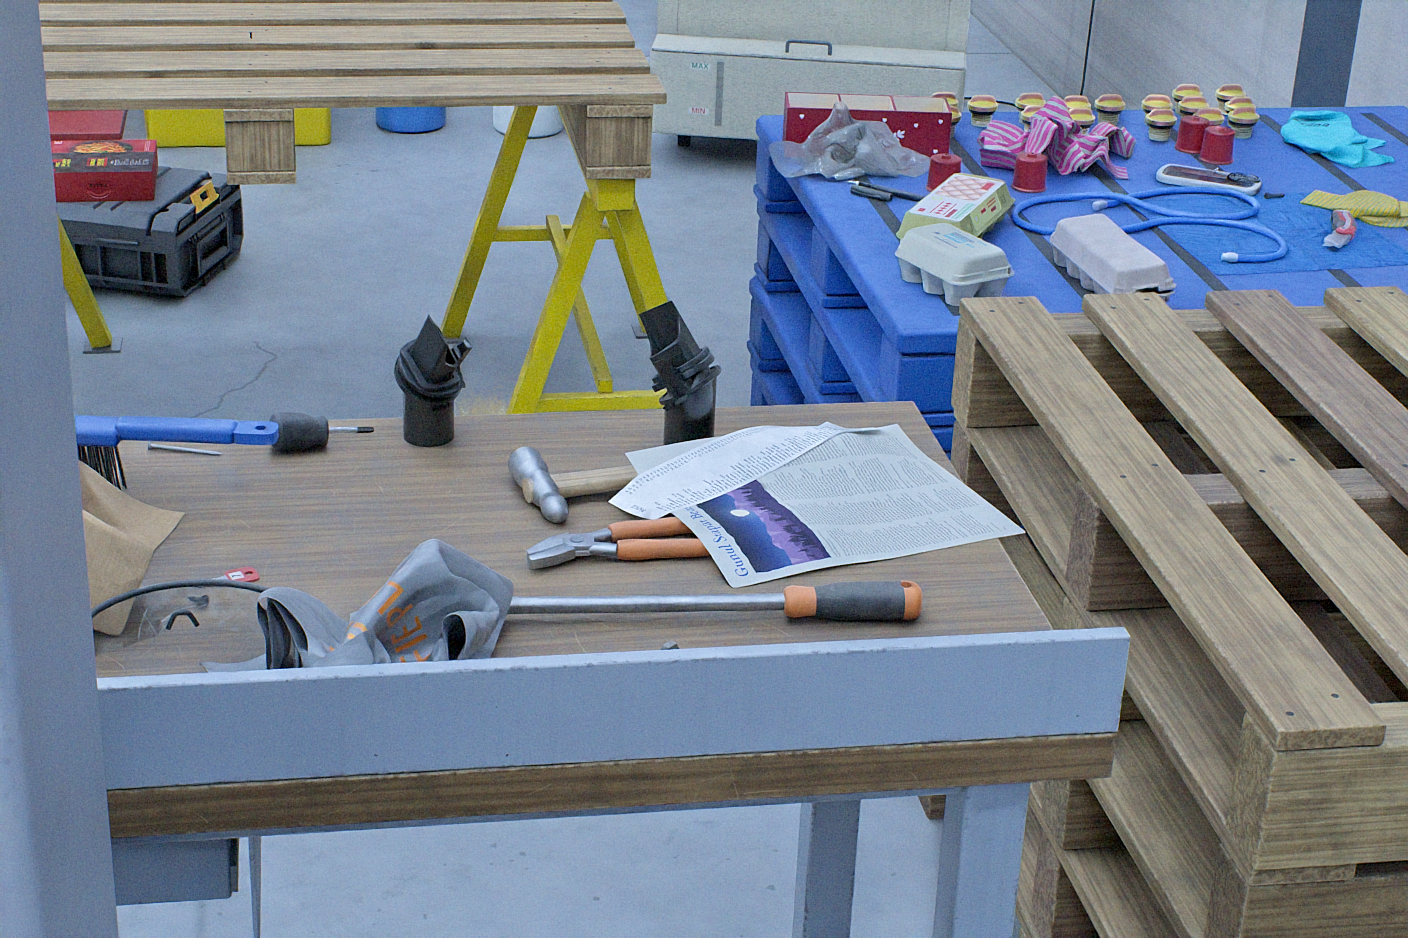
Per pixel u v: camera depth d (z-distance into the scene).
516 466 1.979
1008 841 1.727
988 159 3.717
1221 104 4.051
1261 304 2.802
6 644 0.941
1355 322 2.785
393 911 2.823
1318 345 2.687
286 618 1.662
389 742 1.568
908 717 1.628
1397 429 2.475
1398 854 1.984
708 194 5.354
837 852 2.276
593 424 2.119
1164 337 2.692
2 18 0.975
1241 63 4.998
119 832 1.564
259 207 5.156
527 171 5.459
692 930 2.811
